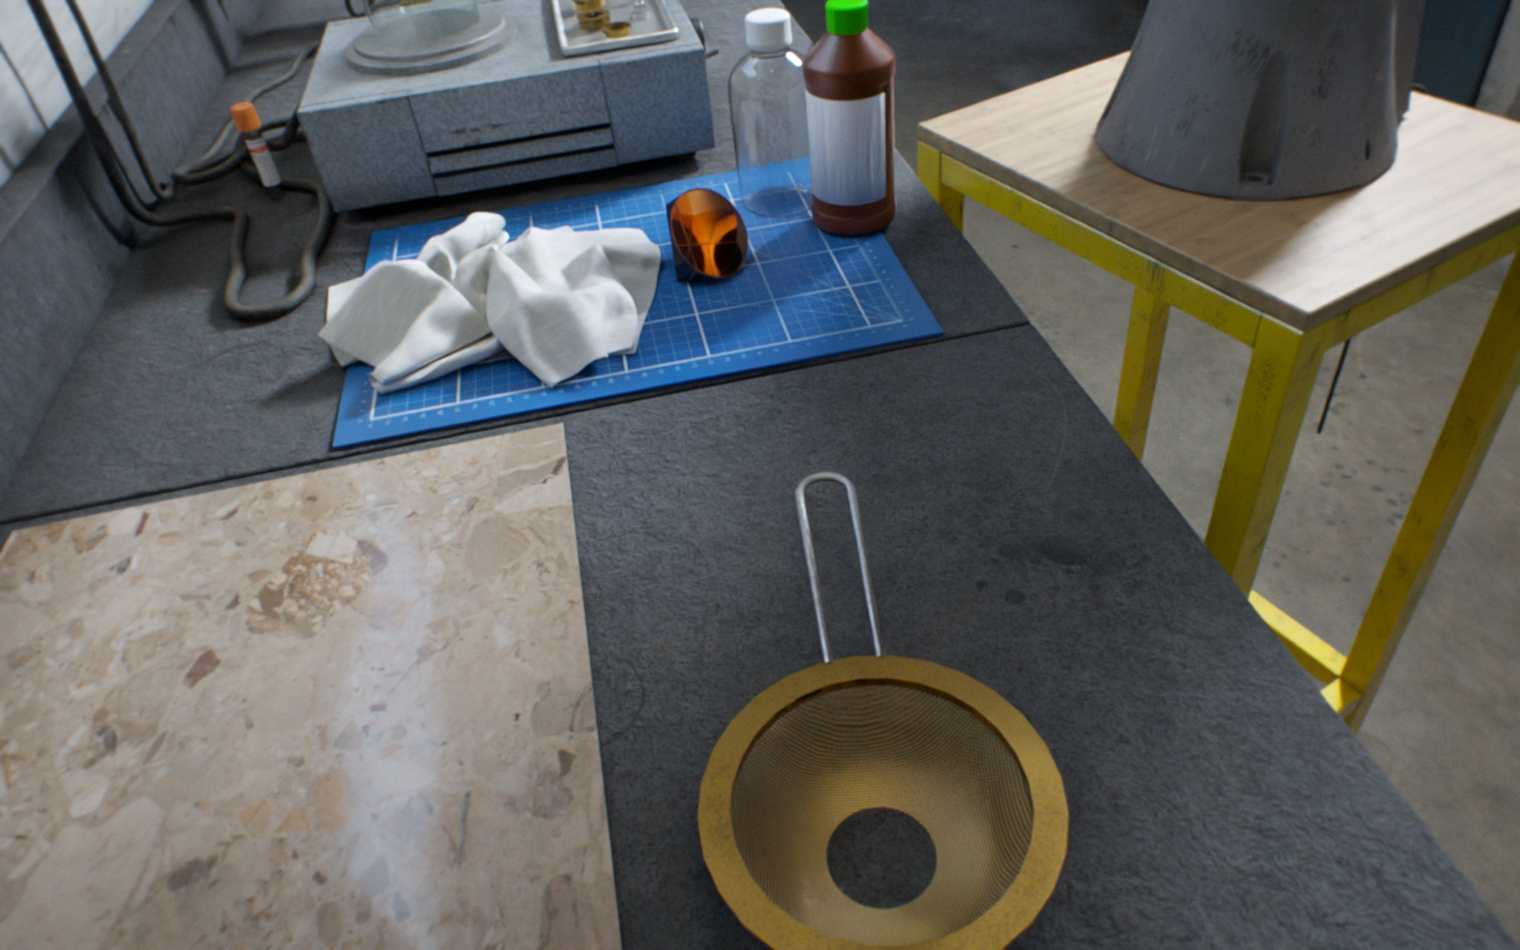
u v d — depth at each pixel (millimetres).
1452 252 773
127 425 636
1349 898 357
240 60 1163
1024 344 622
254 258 792
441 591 503
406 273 648
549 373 623
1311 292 729
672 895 378
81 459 613
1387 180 842
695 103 818
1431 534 1093
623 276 710
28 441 625
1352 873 363
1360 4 773
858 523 461
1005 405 579
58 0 846
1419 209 803
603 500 546
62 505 581
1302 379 755
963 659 448
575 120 804
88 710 465
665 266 724
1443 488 1060
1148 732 413
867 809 398
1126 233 825
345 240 802
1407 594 1148
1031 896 328
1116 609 462
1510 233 811
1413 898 355
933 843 385
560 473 564
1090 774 401
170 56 976
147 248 820
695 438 580
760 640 465
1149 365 1369
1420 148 879
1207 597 463
